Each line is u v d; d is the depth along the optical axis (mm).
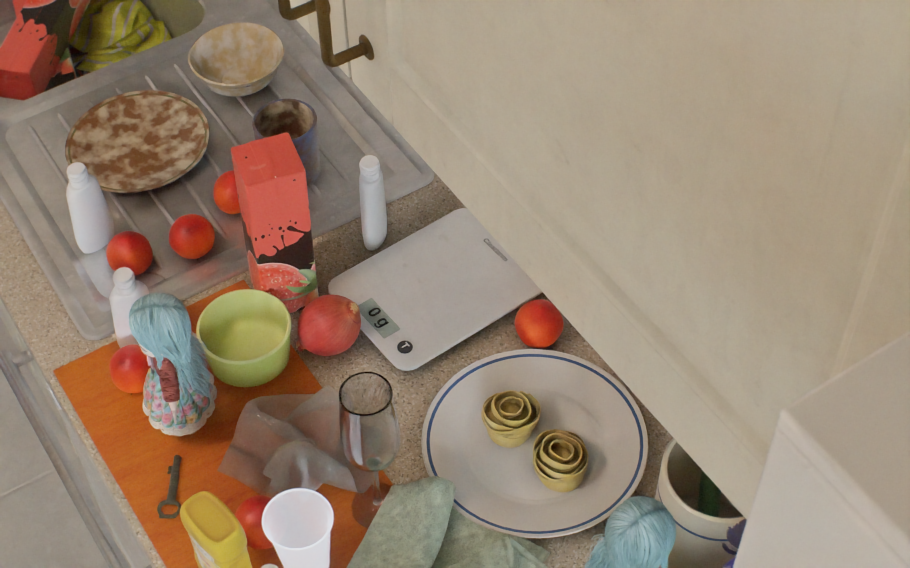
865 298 683
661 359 905
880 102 617
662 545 1271
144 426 1601
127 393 1631
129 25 2261
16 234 1795
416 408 1614
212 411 1564
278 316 1660
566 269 970
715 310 819
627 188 846
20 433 2675
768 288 758
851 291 704
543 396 1613
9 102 2204
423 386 1634
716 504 1467
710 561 1402
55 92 1962
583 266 948
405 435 1591
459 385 1614
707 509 1470
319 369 1651
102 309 1709
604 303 942
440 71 1009
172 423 1538
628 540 1270
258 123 1802
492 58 926
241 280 1738
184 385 1495
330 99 1941
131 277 1569
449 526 1494
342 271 1747
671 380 906
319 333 1613
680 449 1428
